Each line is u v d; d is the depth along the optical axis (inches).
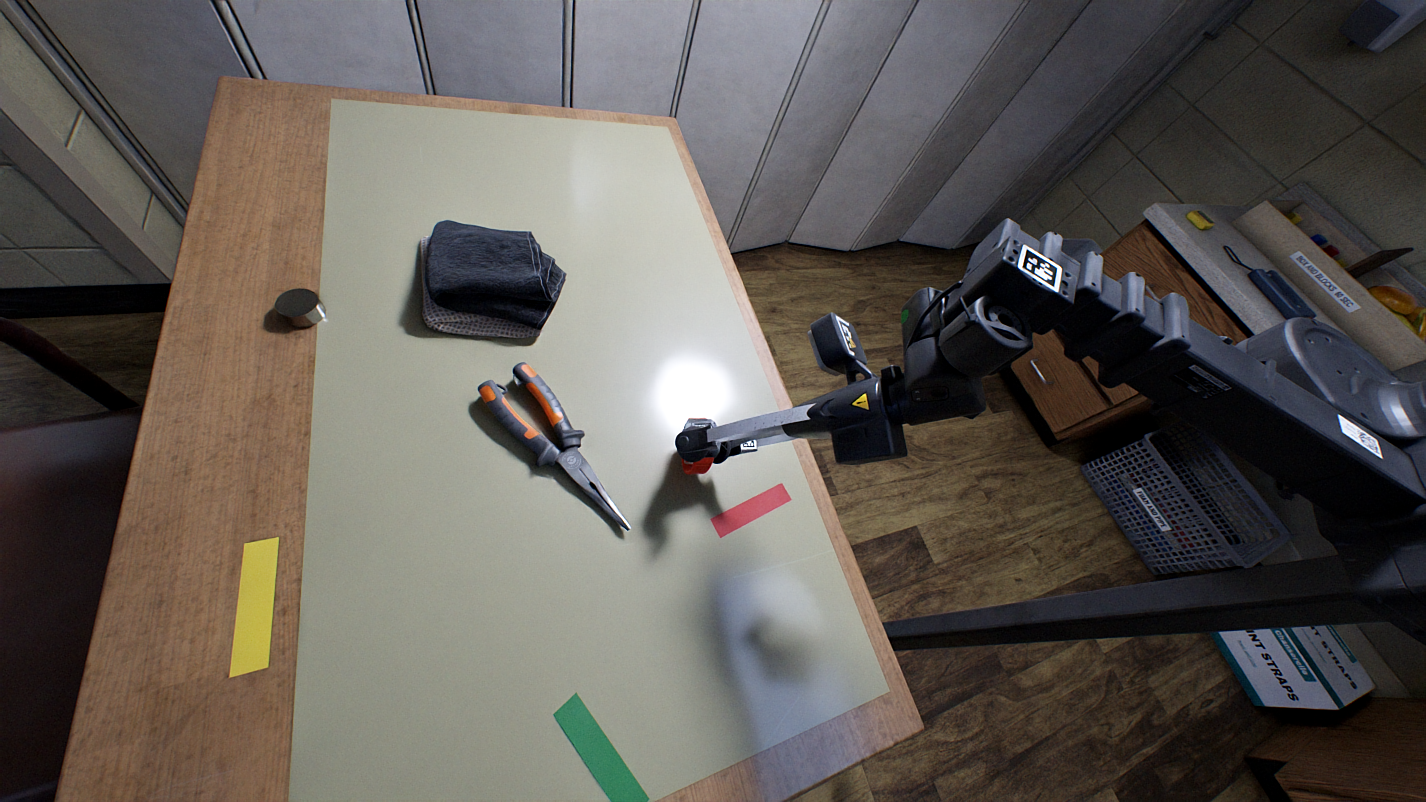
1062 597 22.56
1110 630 20.45
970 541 60.57
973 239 91.35
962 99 60.14
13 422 40.12
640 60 46.27
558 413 21.75
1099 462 69.51
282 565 17.11
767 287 72.98
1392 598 12.61
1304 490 13.73
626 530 20.96
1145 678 57.86
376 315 22.63
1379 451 13.00
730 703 18.81
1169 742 54.65
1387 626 57.91
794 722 19.10
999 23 52.62
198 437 18.31
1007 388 76.80
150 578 15.98
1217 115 65.61
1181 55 67.00
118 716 14.29
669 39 45.92
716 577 21.03
